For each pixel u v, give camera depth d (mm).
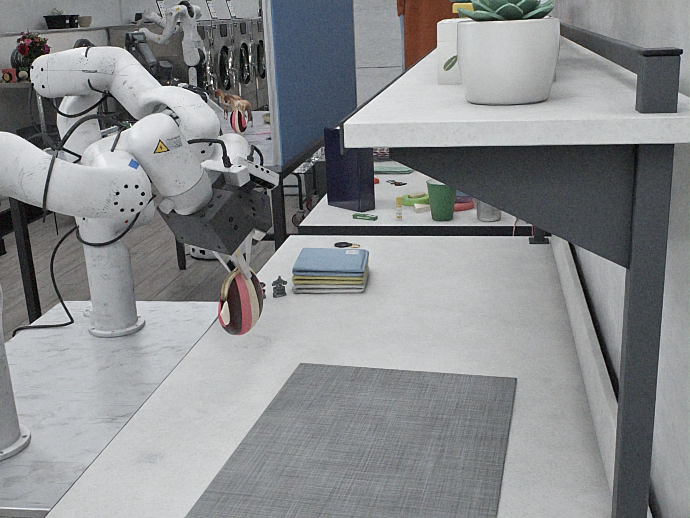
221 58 9866
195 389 1327
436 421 1187
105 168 1089
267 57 2809
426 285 1771
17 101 7044
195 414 1244
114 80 1622
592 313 1409
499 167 621
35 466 1302
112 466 1110
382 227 2269
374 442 1137
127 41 3965
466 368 1361
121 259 1800
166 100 1542
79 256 5209
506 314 1587
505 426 1165
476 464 1072
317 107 3473
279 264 1962
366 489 1027
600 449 1088
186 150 1188
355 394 1281
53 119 7624
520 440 1131
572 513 966
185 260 4860
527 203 626
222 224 1238
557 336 1474
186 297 4378
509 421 1178
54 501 1205
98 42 8479
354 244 2089
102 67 1597
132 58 1649
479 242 2070
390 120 604
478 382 1303
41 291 4567
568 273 1564
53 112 7491
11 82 6426
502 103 659
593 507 975
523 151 615
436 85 847
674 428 773
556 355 1395
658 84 575
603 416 1062
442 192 2249
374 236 2165
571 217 623
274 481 1054
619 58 735
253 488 1040
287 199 6529
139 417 1243
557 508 976
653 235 607
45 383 1599
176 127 1171
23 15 7740
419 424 1181
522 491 1013
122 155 1144
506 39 637
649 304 622
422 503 994
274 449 1131
